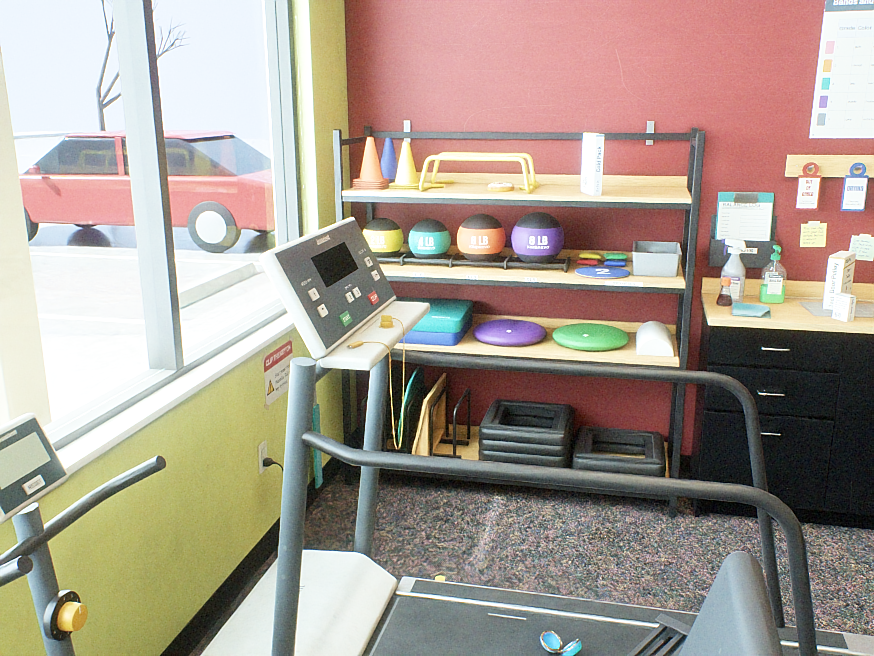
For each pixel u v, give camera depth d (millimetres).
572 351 3675
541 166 3902
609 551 3427
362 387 4388
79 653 2248
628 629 2637
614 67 3725
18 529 1577
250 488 3210
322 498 3882
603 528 3609
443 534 3560
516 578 3236
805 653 1859
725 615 1356
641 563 3340
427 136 3962
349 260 2377
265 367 3276
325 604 2569
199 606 2874
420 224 3783
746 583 1368
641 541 3505
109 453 2321
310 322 2014
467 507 3793
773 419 3508
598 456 3752
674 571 3285
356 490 3960
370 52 3941
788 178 3687
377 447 2766
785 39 3554
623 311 3990
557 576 3249
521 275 3604
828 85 3561
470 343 3798
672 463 3641
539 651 2532
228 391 2987
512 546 3465
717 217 3773
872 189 3627
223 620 2985
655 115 3739
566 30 3730
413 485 4009
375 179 3694
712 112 3686
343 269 2313
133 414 2465
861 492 3506
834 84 3555
